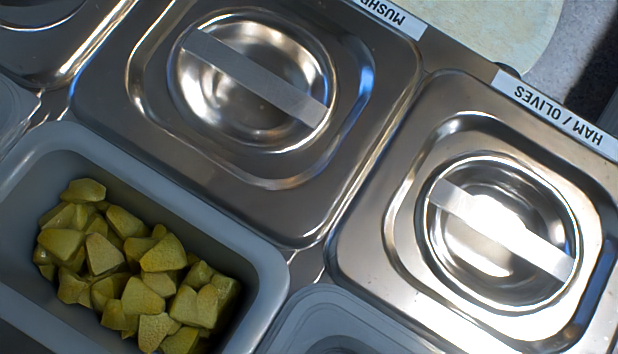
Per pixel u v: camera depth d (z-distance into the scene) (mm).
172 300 349
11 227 332
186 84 348
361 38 359
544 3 705
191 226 330
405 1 708
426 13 706
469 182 364
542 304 332
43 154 322
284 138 347
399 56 359
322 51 359
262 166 336
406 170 339
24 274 347
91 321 337
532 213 364
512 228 341
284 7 367
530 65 696
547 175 358
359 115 345
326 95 352
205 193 321
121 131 323
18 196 323
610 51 711
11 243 340
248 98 365
